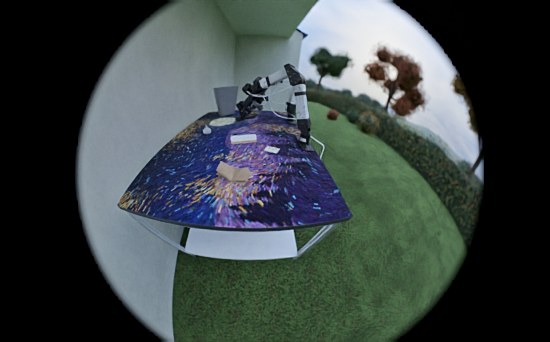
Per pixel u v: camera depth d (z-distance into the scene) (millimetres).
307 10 730
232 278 742
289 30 1550
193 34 529
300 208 364
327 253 998
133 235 330
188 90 918
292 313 550
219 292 616
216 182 404
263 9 773
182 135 689
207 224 282
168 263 578
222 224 291
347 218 351
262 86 579
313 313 541
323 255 983
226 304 546
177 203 307
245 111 699
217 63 1410
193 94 1043
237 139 626
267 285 742
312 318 503
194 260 773
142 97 368
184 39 465
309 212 355
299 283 771
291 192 411
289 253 796
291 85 499
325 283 762
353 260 918
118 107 201
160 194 313
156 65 357
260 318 497
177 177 391
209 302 517
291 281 784
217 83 1669
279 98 3258
